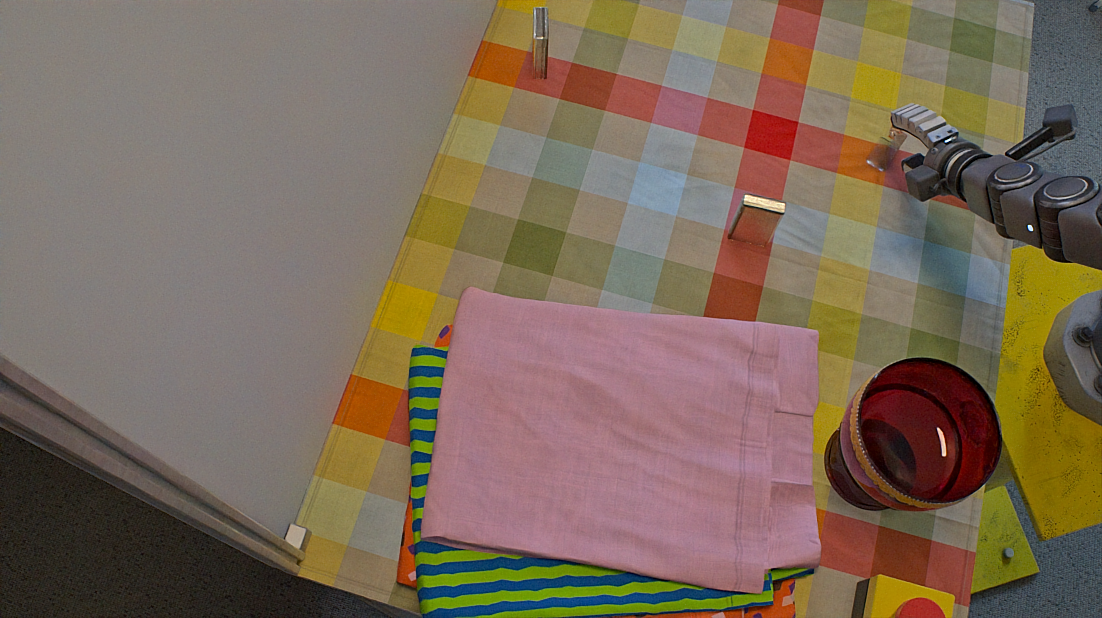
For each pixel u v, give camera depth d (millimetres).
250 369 618
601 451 824
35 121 337
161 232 453
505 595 775
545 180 941
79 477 1697
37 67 330
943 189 810
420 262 906
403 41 741
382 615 1625
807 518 812
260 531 666
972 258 923
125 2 370
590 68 992
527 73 988
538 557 790
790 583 799
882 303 902
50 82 339
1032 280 1089
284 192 592
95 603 1617
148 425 495
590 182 942
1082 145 2014
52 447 395
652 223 927
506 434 826
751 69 997
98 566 1640
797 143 965
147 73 401
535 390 835
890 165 959
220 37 455
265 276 600
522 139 958
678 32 1013
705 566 773
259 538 682
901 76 1000
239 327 581
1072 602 1657
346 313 799
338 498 822
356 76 660
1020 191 694
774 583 799
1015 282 1088
